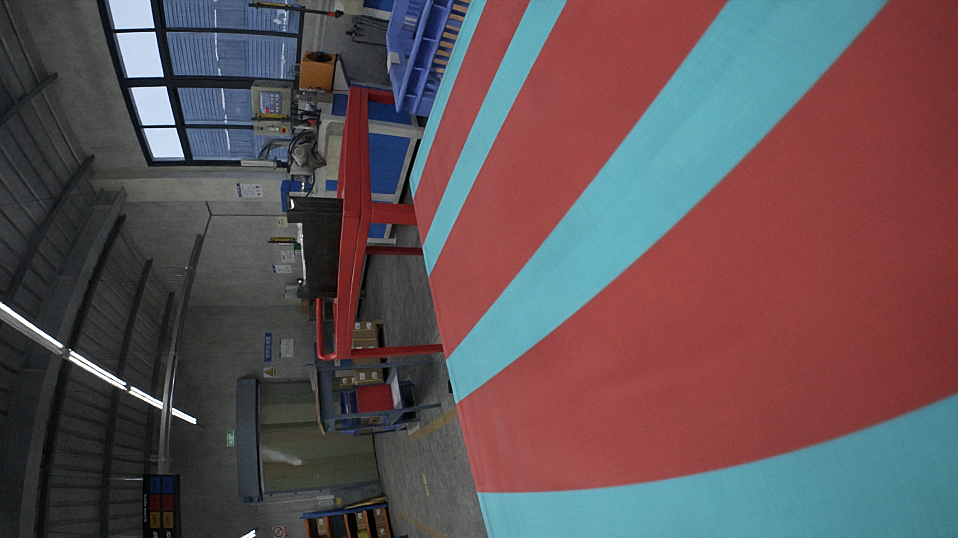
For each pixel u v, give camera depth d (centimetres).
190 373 588.7
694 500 7.8
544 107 15.1
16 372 175.9
